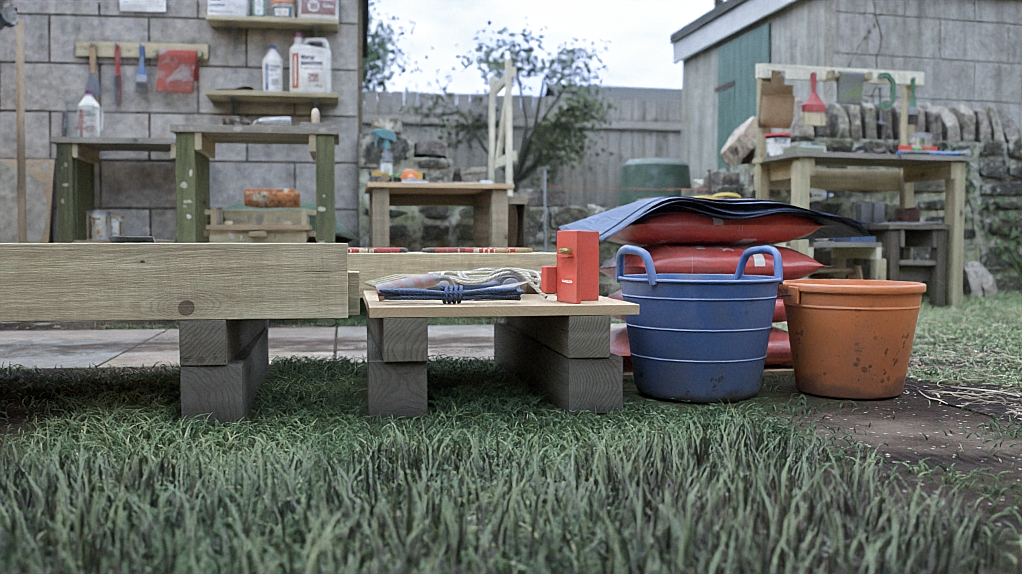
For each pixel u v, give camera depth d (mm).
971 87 5106
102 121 3965
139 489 1066
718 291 1669
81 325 3216
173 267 1473
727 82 6285
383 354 1542
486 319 3564
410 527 926
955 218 3993
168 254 1471
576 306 1597
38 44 4183
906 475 1202
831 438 1384
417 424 1501
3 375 2050
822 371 1787
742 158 4526
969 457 1302
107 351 2487
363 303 4090
